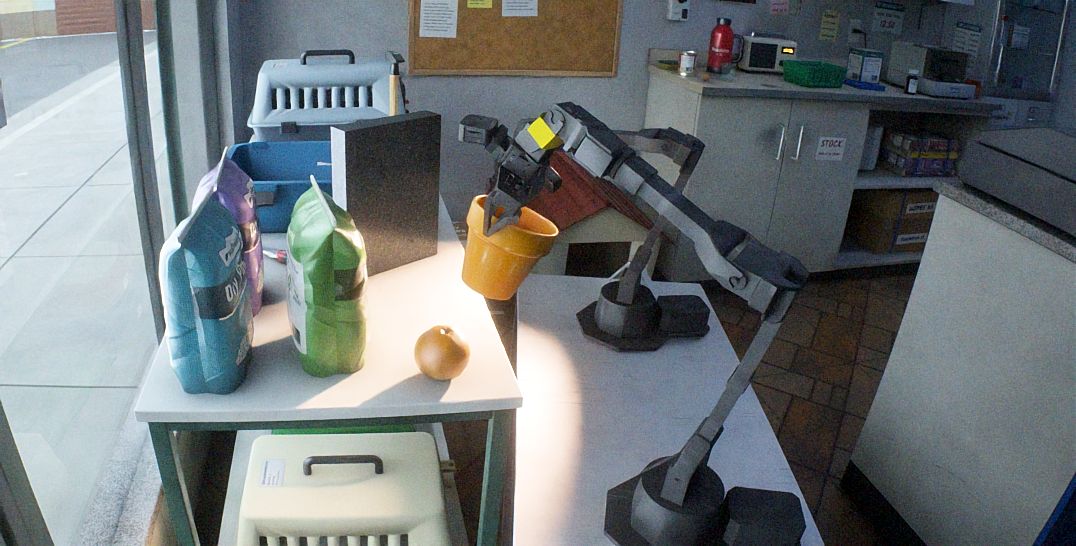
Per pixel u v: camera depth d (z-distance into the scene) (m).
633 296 1.382
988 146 1.208
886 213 2.799
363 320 1.007
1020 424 1.066
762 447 1.059
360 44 2.653
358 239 0.968
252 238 1.138
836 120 2.478
